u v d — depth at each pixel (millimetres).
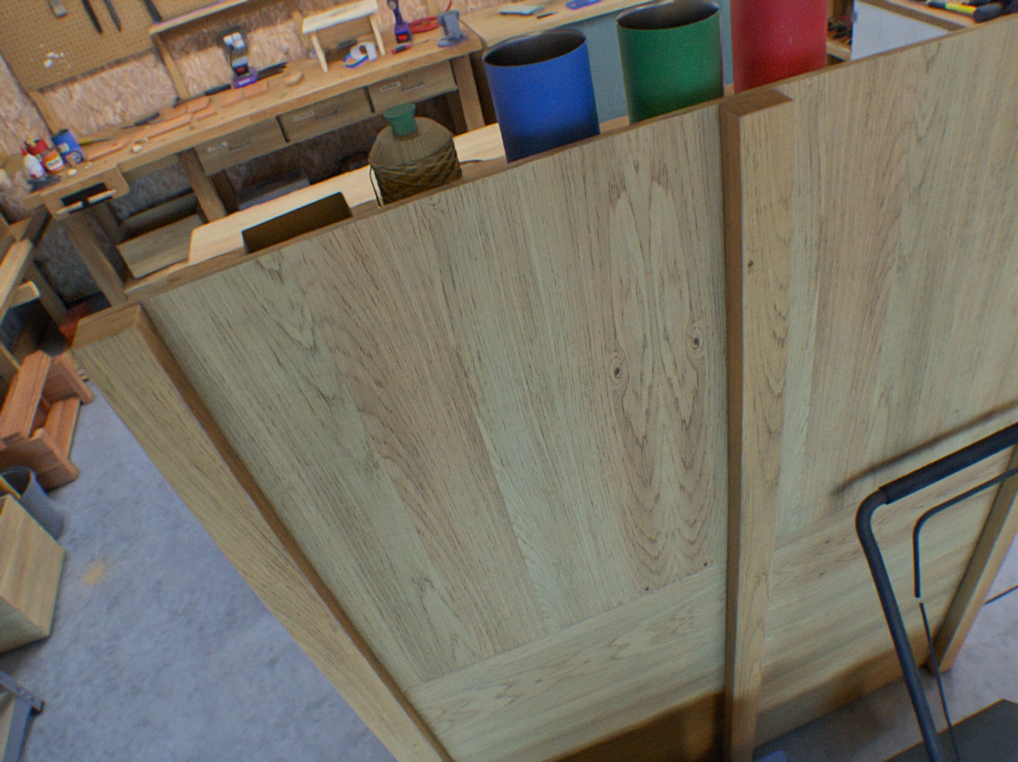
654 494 957
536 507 901
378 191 2473
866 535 1024
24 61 3388
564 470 875
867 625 1475
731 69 4006
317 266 624
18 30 3300
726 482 992
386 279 652
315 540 822
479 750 1268
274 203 2592
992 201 825
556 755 1380
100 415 3333
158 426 626
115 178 3217
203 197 3553
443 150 678
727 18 3812
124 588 2512
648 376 823
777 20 684
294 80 3442
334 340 674
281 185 3816
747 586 1112
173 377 612
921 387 1007
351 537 836
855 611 1408
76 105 3626
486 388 763
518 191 639
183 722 2076
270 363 667
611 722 1360
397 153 669
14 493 2628
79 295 4246
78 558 2668
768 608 1269
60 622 2450
